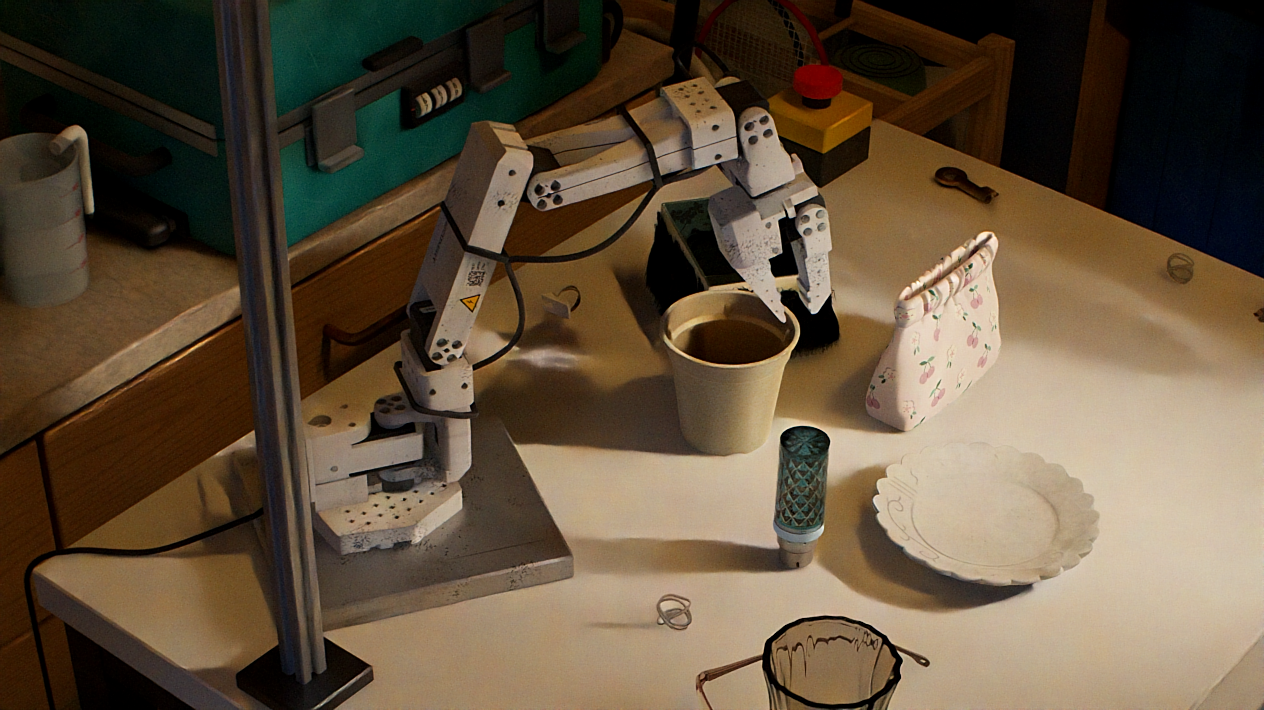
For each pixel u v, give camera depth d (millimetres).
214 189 1736
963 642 1404
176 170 1753
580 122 2018
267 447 1223
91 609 1390
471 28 1828
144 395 1731
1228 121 2737
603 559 1447
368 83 1769
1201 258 1761
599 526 1472
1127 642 1412
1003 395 1604
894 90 2572
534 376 1594
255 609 1396
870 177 1826
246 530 1453
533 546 1424
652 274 1653
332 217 1810
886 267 1724
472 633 1389
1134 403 1606
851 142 1812
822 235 1416
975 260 1548
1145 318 1691
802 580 1441
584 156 1352
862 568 1453
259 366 1187
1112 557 1474
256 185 1103
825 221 1409
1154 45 2748
